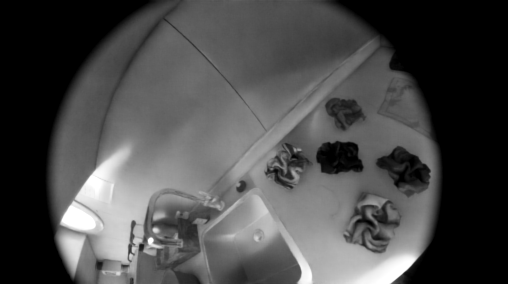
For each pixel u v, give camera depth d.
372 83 0.257
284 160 0.384
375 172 0.212
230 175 0.518
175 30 0.136
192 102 0.277
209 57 0.211
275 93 0.345
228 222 0.567
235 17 0.152
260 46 0.224
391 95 0.198
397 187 0.151
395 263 0.109
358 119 0.258
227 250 0.613
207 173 0.476
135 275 0.468
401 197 0.148
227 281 0.453
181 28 0.137
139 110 0.225
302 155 0.361
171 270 0.422
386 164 0.189
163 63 0.179
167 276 0.454
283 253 0.494
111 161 0.261
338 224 0.239
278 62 0.270
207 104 0.298
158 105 0.242
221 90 0.285
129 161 0.296
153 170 0.360
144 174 0.352
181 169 0.411
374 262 0.145
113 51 0.077
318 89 0.364
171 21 0.116
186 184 0.469
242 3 0.126
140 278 0.464
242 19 0.159
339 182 0.275
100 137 0.201
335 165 0.287
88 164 0.184
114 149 0.247
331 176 0.297
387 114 0.206
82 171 0.162
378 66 0.237
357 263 0.170
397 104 0.181
